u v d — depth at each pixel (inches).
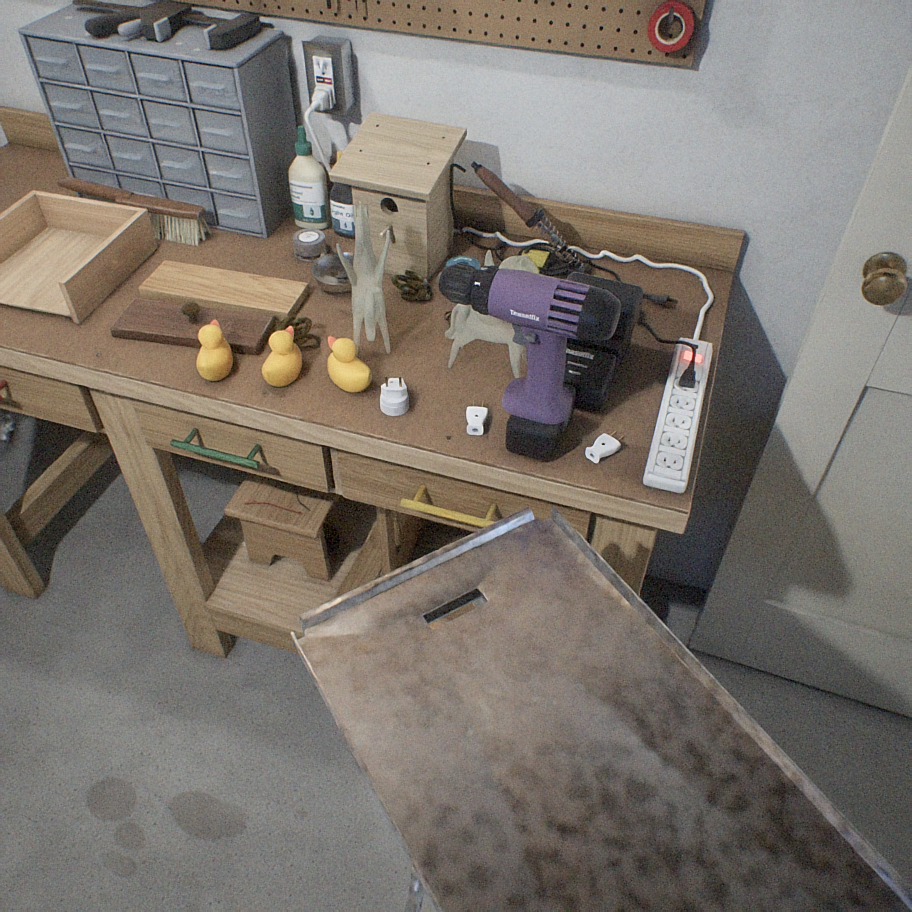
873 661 67.37
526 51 51.65
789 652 70.33
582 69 51.28
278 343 46.14
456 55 53.21
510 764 30.40
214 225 59.81
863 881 27.74
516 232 59.32
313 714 70.39
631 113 52.08
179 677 72.88
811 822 29.05
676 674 33.07
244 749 68.21
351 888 60.78
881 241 45.22
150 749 68.23
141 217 55.47
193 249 57.88
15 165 66.51
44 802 65.25
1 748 68.37
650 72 50.15
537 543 37.80
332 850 62.63
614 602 35.50
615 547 47.14
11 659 74.20
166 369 48.43
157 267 56.20
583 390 45.12
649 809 29.29
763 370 61.39
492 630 34.47
